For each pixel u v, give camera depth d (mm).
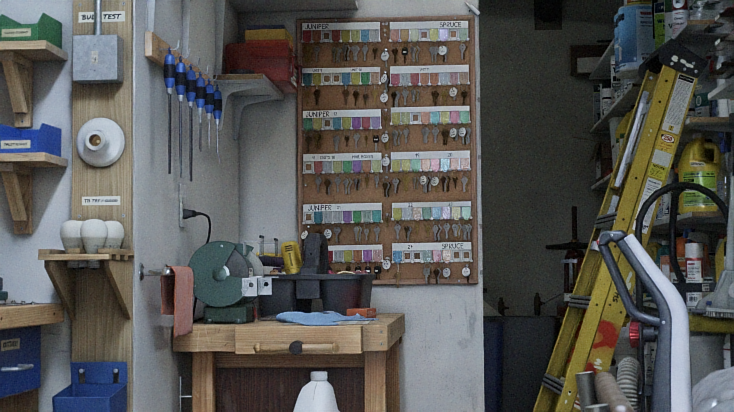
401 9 4390
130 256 2946
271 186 4388
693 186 4388
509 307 7811
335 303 3857
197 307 3665
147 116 3104
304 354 3435
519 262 7822
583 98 7848
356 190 4358
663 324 2753
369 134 4365
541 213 7828
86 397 2778
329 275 3846
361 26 4375
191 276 3216
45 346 2971
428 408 4310
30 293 2980
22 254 2986
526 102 7872
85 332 2948
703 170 4622
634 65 5582
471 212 4327
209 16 3900
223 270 3389
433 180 4335
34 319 2711
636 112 4909
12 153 2832
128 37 2978
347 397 3459
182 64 3276
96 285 2952
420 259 4328
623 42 5616
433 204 4325
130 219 2955
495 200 7852
